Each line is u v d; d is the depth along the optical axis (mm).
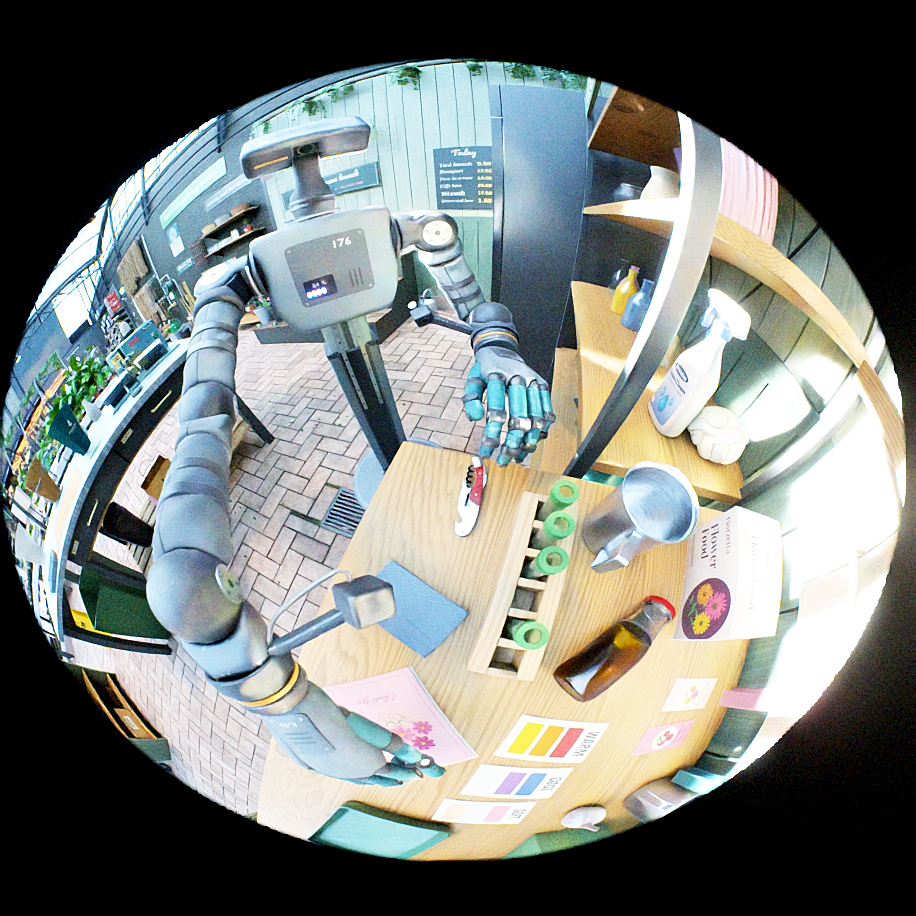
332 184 1254
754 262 69
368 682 200
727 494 303
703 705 117
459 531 296
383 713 177
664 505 241
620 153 239
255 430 1420
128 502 1288
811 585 89
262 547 1155
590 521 276
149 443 1694
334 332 561
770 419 258
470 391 260
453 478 346
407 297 2250
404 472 353
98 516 446
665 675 171
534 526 254
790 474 200
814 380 136
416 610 247
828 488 106
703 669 158
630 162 291
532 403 261
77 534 304
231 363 259
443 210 1532
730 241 66
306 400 1777
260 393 1890
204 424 197
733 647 161
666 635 204
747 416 326
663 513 243
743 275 243
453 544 296
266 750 430
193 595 79
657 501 251
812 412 150
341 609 113
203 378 231
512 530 265
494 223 776
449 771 125
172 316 3240
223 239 1756
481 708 183
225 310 253
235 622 97
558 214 655
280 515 1263
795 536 161
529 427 247
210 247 1837
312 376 1947
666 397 344
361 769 68
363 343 624
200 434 185
